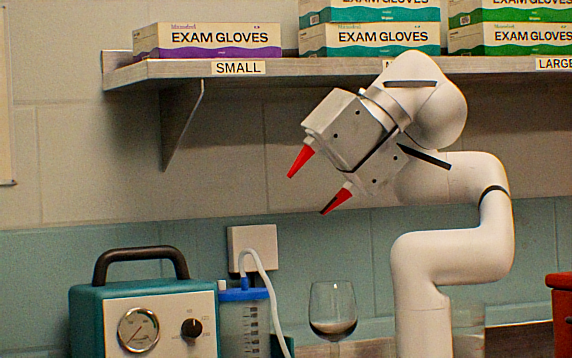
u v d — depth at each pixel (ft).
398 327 6.344
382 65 7.298
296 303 7.936
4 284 7.242
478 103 8.469
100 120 7.475
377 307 8.153
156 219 7.602
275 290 7.882
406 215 8.246
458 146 8.403
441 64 7.447
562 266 8.705
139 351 6.801
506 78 8.066
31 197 7.309
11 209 7.264
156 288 6.891
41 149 7.338
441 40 8.369
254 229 7.722
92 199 7.448
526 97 8.616
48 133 7.355
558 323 7.729
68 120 7.402
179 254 7.192
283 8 7.936
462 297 8.396
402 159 6.240
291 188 7.936
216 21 7.763
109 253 7.042
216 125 7.753
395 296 6.357
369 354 8.058
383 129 6.153
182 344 6.920
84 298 6.920
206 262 7.711
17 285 7.270
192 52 7.108
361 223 8.119
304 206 7.968
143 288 6.868
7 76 7.248
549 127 8.682
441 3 8.374
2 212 7.244
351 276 8.085
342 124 6.049
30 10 7.325
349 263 8.081
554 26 8.021
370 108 6.139
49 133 7.358
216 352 6.995
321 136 6.023
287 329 7.912
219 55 7.175
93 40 7.465
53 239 7.355
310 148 6.088
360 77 7.391
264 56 7.291
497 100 8.526
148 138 7.586
